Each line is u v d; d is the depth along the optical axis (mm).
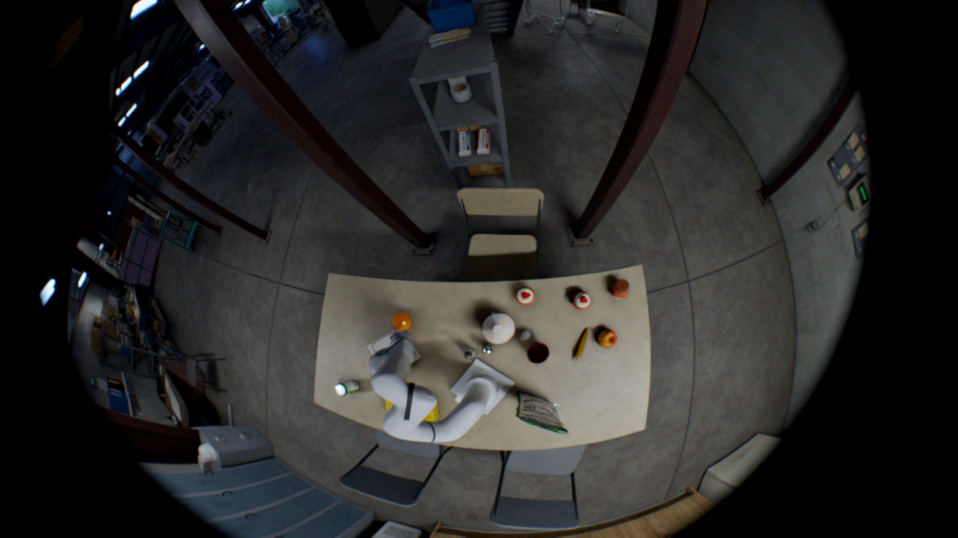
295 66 6349
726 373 502
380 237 2018
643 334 598
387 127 2822
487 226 1824
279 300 1898
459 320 854
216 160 4672
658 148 1714
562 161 1946
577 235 1516
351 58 4721
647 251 1334
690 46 327
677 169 1547
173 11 3101
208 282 2324
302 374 1423
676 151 1631
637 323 632
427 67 1103
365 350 855
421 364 781
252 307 1917
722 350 641
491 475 736
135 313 1322
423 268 1770
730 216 1123
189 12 261
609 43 2771
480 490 655
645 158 1712
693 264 1124
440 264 1755
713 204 1254
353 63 4476
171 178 1235
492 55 1023
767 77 703
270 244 2342
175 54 6780
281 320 1767
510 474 714
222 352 1624
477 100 1378
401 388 392
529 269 1142
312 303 1809
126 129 6163
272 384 1371
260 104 600
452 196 2054
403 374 452
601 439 403
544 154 2034
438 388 709
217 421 977
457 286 935
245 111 5878
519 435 522
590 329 691
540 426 400
